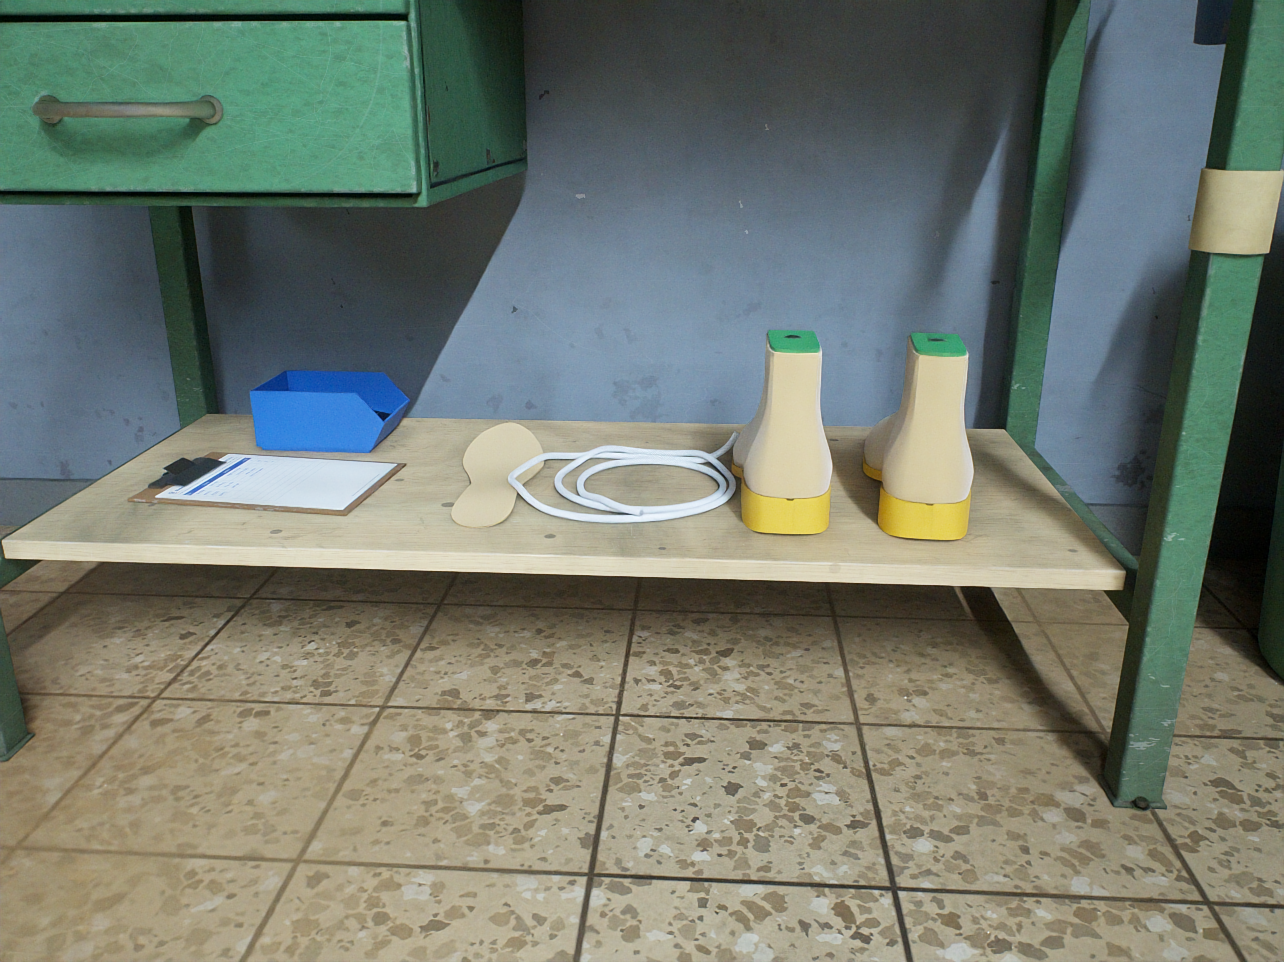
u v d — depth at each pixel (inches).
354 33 32.10
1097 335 57.23
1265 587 49.39
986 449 51.93
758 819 38.52
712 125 55.04
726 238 56.86
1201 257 33.41
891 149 54.84
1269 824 38.27
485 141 42.67
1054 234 51.90
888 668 48.73
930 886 35.25
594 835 37.68
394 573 58.46
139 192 36.01
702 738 43.40
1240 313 33.24
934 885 35.29
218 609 54.33
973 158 54.72
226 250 58.87
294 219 58.06
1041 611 54.08
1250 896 34.81
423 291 58.89
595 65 54.47
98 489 46.57
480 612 54.03
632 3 53.40
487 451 50.56
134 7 32.27
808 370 39.55
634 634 51.81
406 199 34.39
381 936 33.14
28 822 38.30
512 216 57.23
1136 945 32.80
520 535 41.69
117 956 32.32
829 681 47.64
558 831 37.89
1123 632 51.96
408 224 57.74
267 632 51.99
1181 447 34.76
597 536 41.60
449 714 45.08
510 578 57.85
